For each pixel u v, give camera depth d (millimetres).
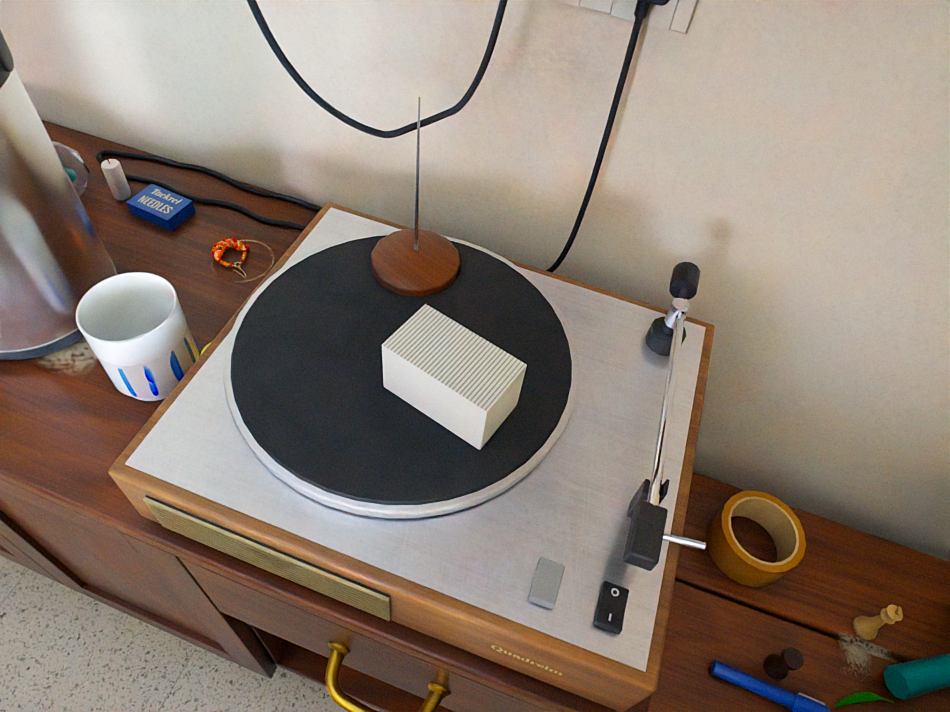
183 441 460
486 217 709
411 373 447
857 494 837
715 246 636
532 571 426
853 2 446
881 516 854
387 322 525
